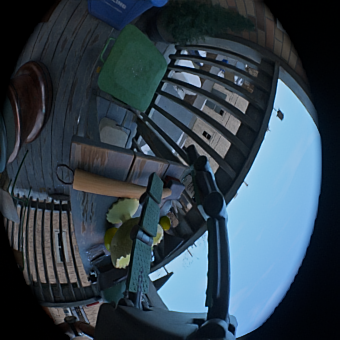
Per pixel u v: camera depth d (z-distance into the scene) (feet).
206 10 0.632
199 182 0.248
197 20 0.828
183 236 1.858
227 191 1.361
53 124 1.564
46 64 0.634
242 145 1.186
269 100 0.718
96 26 1.046
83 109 2.089
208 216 0.174
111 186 0.502
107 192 0.489
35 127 0.850
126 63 1.203
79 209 0.531
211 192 0.199
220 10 0.458
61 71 1.106
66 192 2.752
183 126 1.995
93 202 0.595
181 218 1.827
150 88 1.714
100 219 0.737
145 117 2.922
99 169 0.512
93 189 0.429
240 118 1.214
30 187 1.278
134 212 0.983
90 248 0.887
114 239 0.555
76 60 1.262
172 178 1.068
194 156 0.332
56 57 0.782
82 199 0.516
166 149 1.816
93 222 0.695
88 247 0.847
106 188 0.480
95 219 0.694
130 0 0.488
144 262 0.248
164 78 2.527
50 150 1.746
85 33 0.985
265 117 0.815
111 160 0.539
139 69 1.382
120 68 1.196
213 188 0.226
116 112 2.146
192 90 1.915
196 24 0.901
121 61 1.139
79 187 0.375
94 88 2.016
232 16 0.416
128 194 0.586
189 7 0.758
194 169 0.322
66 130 1.966
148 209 0.351
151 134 2.136
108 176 0.581
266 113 0.794
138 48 1.149
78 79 1.578
